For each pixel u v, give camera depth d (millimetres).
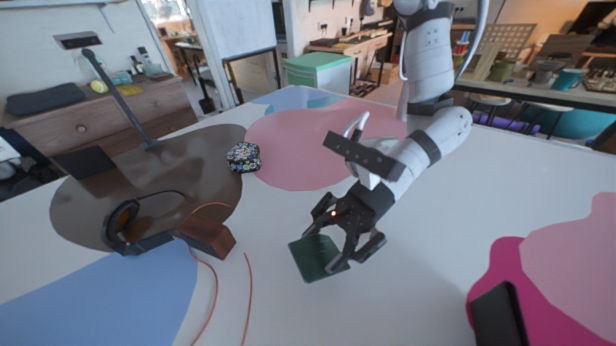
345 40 2415
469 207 473
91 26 1218
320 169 611
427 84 339
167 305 356
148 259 425
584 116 1836
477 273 364
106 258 432
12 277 413
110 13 1254
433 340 298
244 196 546
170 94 1302
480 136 690
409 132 405
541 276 353
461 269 371
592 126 1846
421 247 407
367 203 324
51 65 1165
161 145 780
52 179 1052
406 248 407
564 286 340
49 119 969
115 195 581
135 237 468
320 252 347
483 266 372
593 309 314
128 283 389
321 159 648
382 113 867
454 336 300
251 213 500
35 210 556
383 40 2861
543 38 2782
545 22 2820
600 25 2318
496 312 266
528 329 301
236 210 510
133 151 759
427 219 455
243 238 448
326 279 372
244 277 384
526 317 312
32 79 1136
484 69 1282
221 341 313
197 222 403
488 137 682
